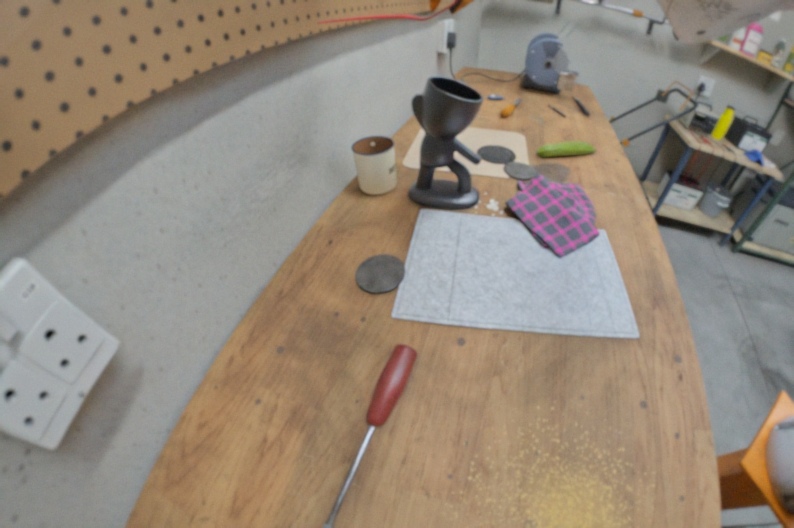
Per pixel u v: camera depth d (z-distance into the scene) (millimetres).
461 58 1376
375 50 580
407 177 617
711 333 1339
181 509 192
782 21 1005
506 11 1565
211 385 295
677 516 211
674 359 344
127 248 204
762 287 1574
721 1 105
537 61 986
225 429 263
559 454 271
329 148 523
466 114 413
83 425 150
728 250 1826
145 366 230
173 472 216
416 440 280
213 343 331
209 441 250
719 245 1848
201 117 256
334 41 439
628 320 387
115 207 185
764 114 1452
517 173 630
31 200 109
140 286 222
